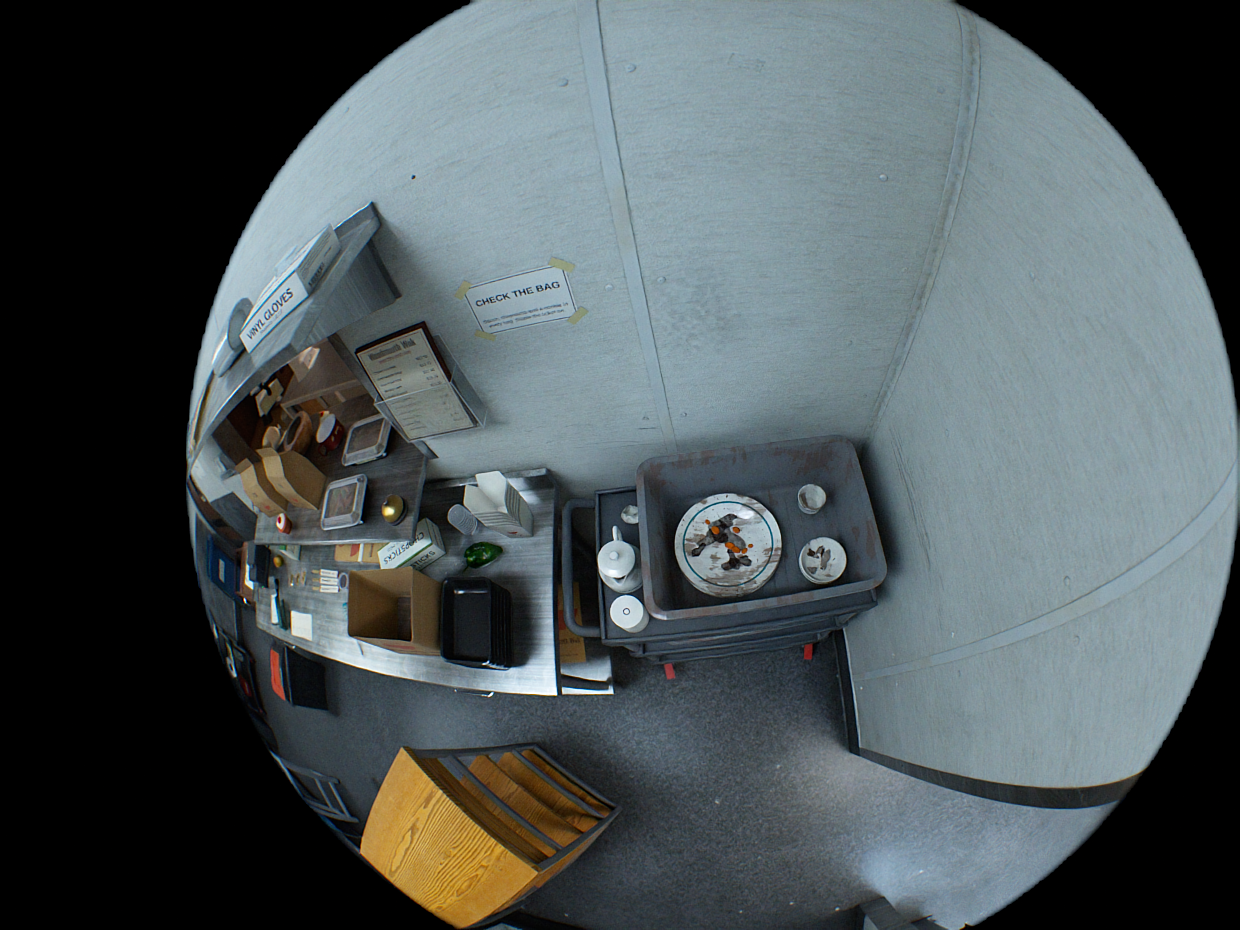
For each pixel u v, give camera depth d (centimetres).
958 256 62.3
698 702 172.8
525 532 114.6
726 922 110.9
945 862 114.9
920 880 111.5
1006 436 59.6
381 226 47.9
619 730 167.0
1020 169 36.6
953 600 80.8
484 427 102.4
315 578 111.4
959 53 28.3
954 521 80.0
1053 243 37.1
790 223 64.5
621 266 69.1
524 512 113.1
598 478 131.4
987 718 61.8
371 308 54.7
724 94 43.0
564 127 44.2
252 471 81.8
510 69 32.0
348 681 167.2
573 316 77.1
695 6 27.7
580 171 51.7
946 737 77.6
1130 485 31.7
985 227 51.5
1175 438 22.5
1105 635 34.1
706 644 138.1
